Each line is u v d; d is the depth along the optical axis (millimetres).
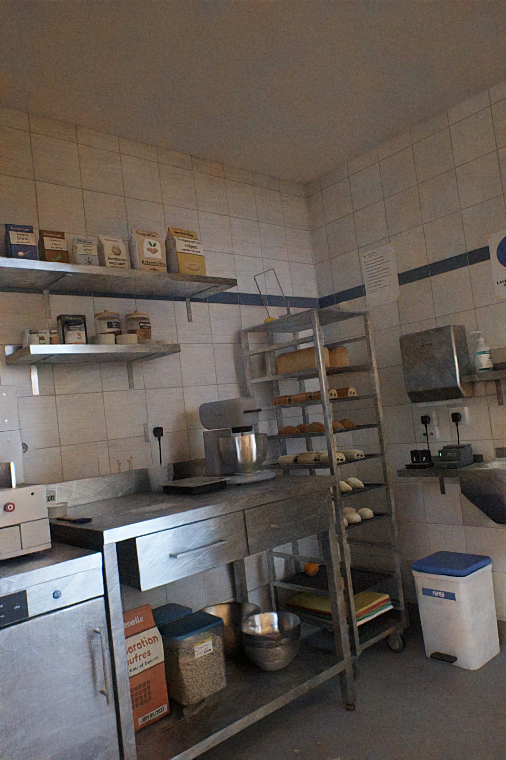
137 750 1741
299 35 2046
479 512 2682
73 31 1893
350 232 3169
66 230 2379
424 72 2372
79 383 2336
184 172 2824
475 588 2461
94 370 2386
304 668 2163
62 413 2274
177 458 2599
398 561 2638
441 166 2741
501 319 2560
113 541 1610
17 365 2182
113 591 1624
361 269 3124
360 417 3179
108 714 1522
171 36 1973
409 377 2781
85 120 2437
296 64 2215
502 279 2547
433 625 2532
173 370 2642
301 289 3279
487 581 2532
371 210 3056
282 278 3188
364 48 2164
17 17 1802
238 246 3000
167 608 2292
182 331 2701
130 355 2306
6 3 1739
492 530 2640
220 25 1946
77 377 2333
